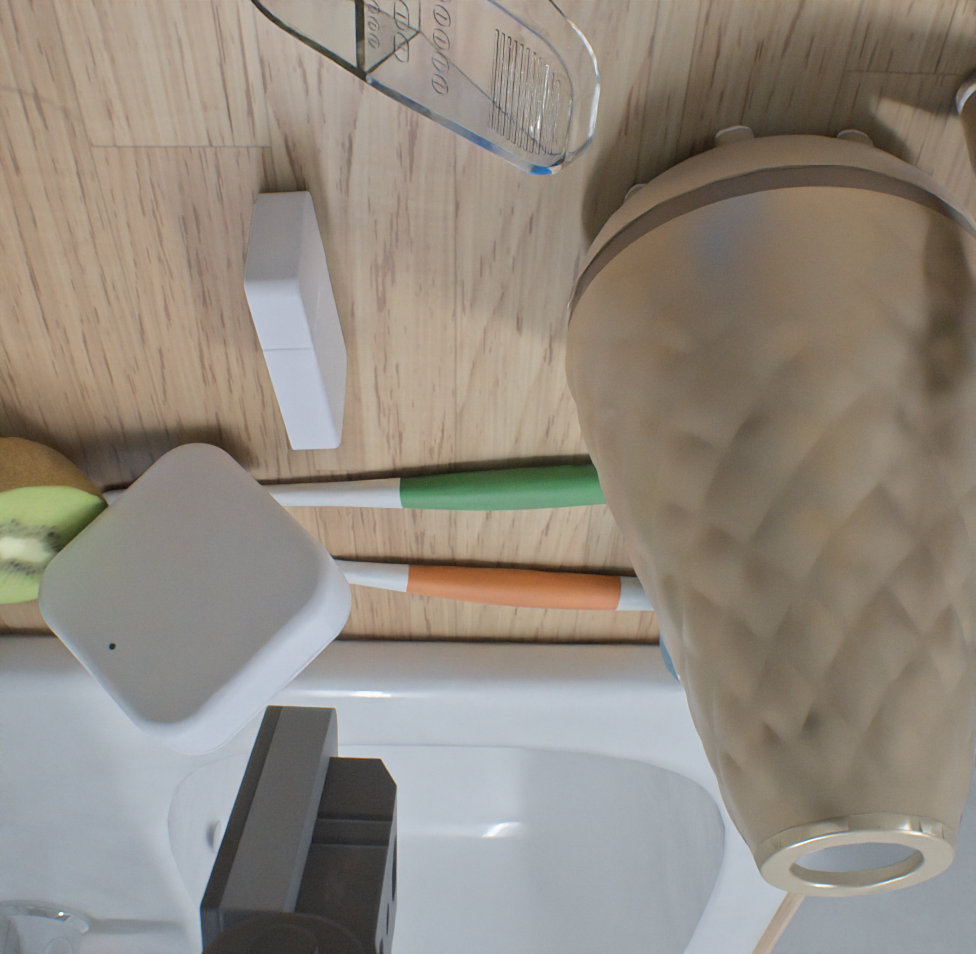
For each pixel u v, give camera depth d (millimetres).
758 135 323
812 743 252
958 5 293
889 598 260
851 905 1720
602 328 308
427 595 476
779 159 296
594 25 299
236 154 329
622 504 304
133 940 753
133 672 386
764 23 298
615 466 303
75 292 367
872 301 280
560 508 449
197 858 715
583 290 321
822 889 271
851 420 271
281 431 416
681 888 774
